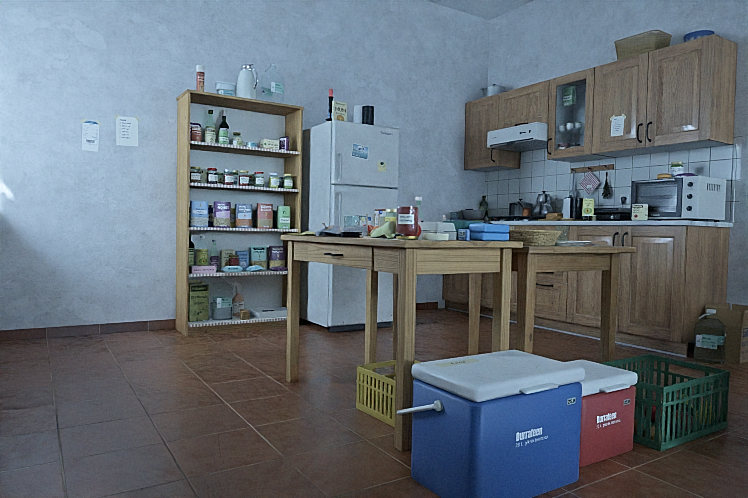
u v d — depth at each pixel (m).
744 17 3.705
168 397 2.488
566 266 2.419
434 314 5.172
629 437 1.969
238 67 4.356
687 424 2.075
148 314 4.070
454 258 2.044
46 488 1.604
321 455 1.885
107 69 3.852
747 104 3.692
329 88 4.799
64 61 3.709
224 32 4.284
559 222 4.296
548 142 4.716
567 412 1.680
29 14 3.590
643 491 1.666
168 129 4.091
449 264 2.032
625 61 4.101
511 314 4.840
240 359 3.238
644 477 1.763
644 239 3.724
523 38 5.383
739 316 3.388
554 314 4.362
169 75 4.078
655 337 3.653
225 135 4.022
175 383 2.712
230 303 4.145
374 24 5.020
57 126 3.703
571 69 4.904
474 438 1.489
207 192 4.245
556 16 5.043
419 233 2.091
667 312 3.588
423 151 5.384
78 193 3.788
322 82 4.760
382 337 4.001
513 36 5.495
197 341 3.721
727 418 2.357
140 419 2.196
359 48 4.945
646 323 3.714
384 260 2.040
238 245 4.396
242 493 1.602
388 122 5.148
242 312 4.154
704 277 3.629
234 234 4.374
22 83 3.586
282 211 4.301
